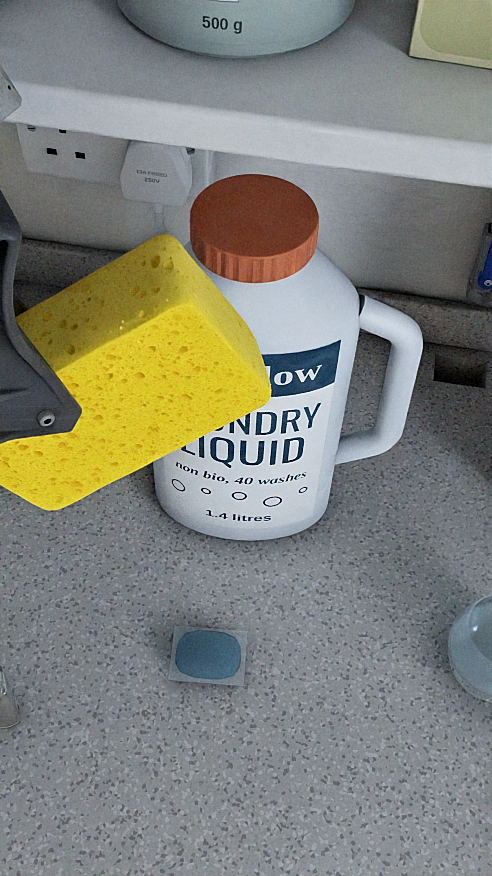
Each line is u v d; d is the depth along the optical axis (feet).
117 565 2.220
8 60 1.161
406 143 1.094
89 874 1.815
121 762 1.943
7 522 2.285
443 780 1.938
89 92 1.127
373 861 1.841
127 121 1.142
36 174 2.511
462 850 1.858
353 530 2.295
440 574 2.227
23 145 2.319
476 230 2.388
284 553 2.251
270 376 1.765
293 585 2.199
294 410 1.860
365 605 2.173
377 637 2.125
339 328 1.724
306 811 1.894
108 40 1.195
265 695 2.036
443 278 2.533
